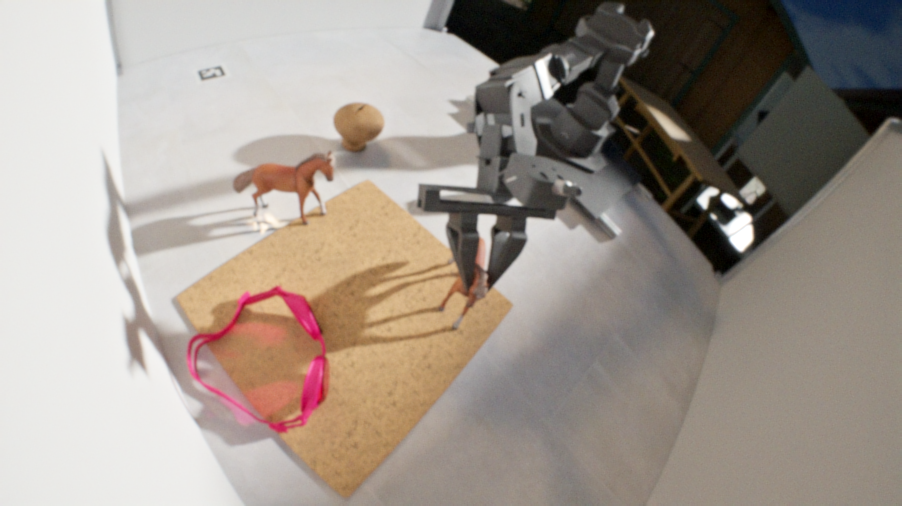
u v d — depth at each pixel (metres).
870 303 0.226
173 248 0.367
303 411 0.293
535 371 0.447
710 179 1.299
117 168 0.367
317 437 0.310
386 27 1.018
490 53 3.525
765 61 2.913
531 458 0.369
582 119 0.763
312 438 0.307
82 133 0.209
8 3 0.059
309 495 0.273
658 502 0.342
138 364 0.192
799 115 1.660
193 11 0.561
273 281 0.395
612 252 0.666
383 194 0.542
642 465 0.399
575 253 0.621
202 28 0.613
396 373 0.383
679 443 0.424
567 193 0.243
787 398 0.282
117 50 0.471
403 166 0.603
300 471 0.285
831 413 0.196
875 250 0.259
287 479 0.275
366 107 0.540
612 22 0.438
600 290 0.586
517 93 0.313
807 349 0.305
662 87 4.223
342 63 0.772
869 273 0.253
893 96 1.076
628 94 1.815
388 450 0.326
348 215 0.494
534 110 0.885
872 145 0.360
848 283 0.291
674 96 4.147
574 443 0.397
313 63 0.734
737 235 2.642
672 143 1.413
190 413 0.270
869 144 0.364
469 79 0.932
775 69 2.853
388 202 0.535
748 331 0.497
